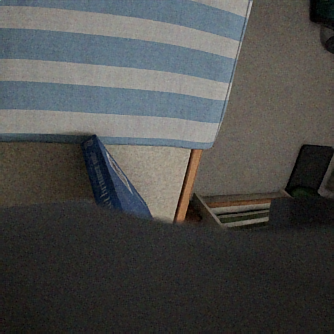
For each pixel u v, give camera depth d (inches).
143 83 10.88
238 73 52.36
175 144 12.68
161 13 9.79
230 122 56.88
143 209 11.60
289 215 3.70
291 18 50.49
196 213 57.46
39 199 11.60
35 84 9.37
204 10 10.23
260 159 64.59
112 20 9.32
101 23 9.23
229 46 11.14
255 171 65.75
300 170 71.82
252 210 64.34
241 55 50.78
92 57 9.71
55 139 10.64
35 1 7.99
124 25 9.56
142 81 10.83
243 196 66.78
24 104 9.52
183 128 12.37
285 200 3.90
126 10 9.31
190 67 11.19
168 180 13.58
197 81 11.51
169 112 11.85
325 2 46.17
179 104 11.81
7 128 9.67
